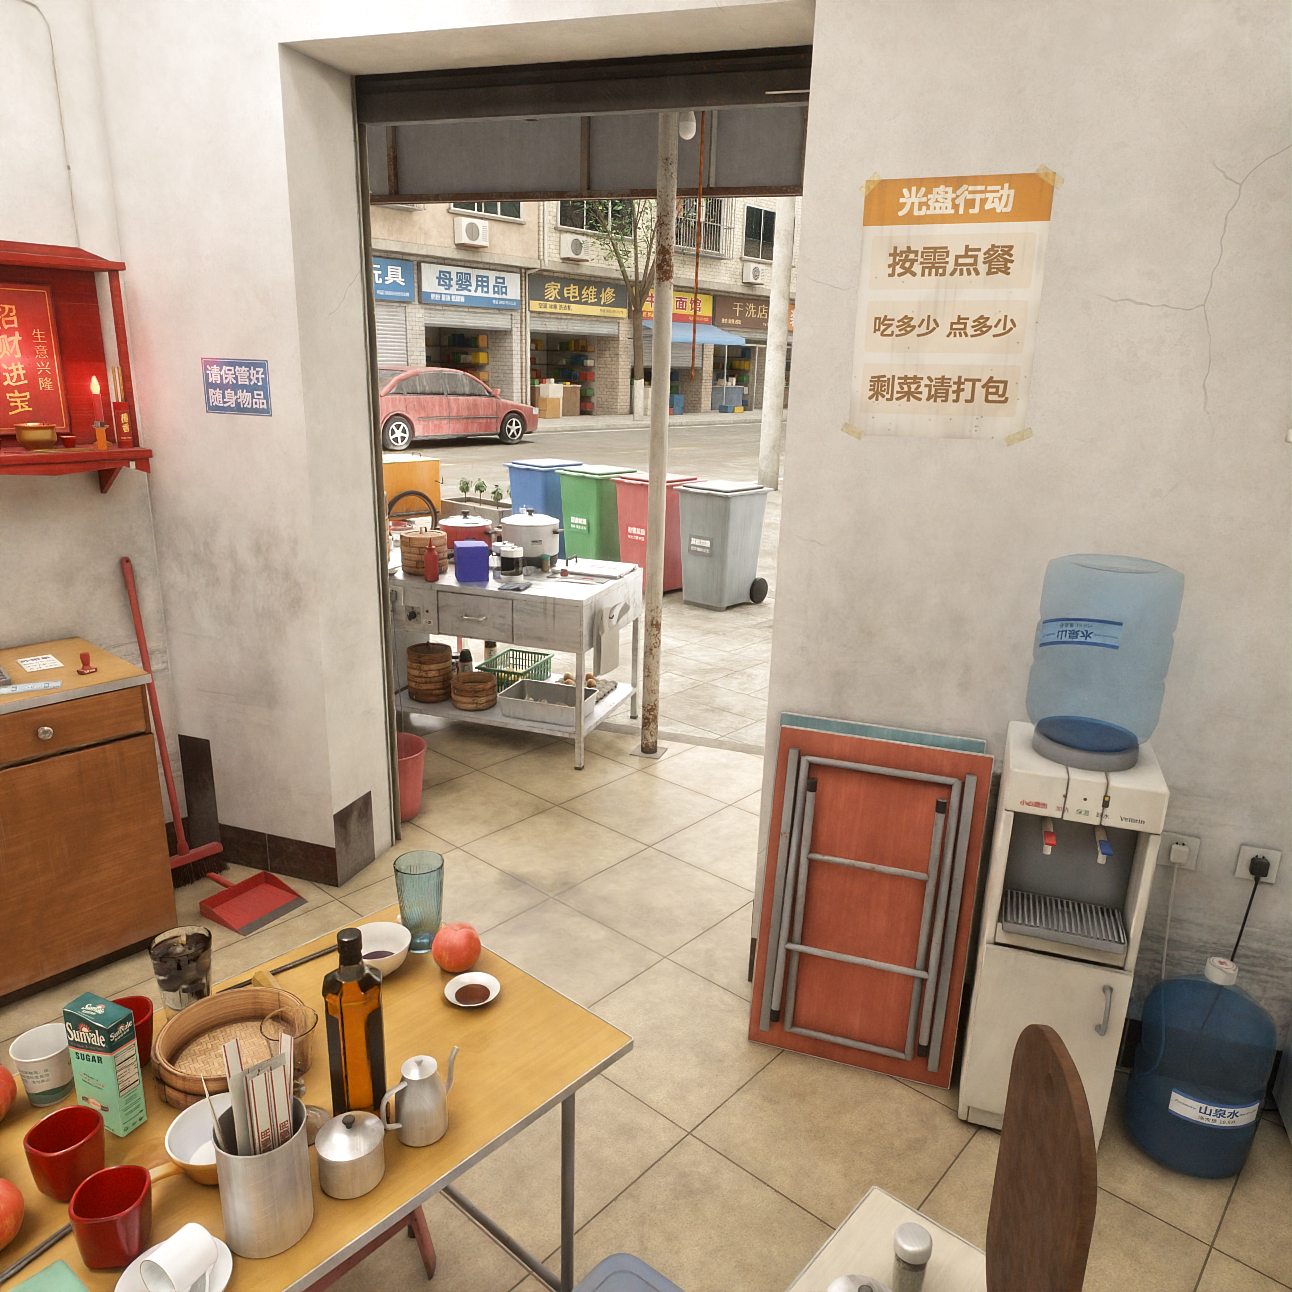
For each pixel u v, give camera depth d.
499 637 4.250
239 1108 1.102
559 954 2.974
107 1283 1.106
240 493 2.996
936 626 2.419
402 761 3.669
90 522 3.001
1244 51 1.924
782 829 2.504
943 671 2.443
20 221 2.702
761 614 7.072
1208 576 2.193
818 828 2.499
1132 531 2.219
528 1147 2.246
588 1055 1.491
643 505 7.316
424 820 3.797
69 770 2.612
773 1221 2.073
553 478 8.030
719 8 2.216
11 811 2.526
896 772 2.396
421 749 3.859
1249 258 2.011
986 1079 2.277
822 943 2.527
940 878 2.379
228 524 3.042
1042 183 2.094
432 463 8.853
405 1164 1.281
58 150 2.733
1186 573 2.206
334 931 1.788
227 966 2.865
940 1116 2.379
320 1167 1.225
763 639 6.435
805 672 2.561
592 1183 2.153
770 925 2.542
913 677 2.472
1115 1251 2.028
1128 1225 2.091
